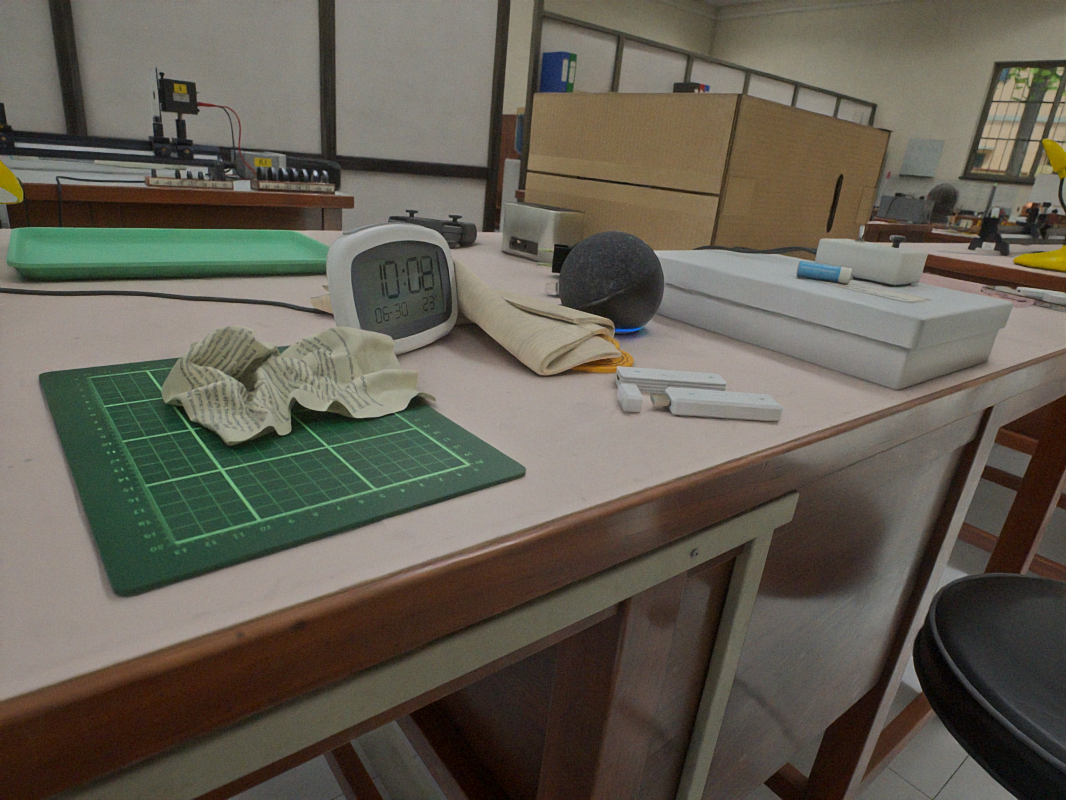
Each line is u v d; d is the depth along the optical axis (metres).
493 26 3.409
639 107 0.901
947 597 0.702
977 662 0.602
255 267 0.680
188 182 1.522
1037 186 2.305
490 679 0.611
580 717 0.436
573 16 8.922
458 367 0.465
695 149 0.845
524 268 0.896
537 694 0.549
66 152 1.640
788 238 0.977
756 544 0.456
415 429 0.350
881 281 0.638
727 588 0.481
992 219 4.595
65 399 0.342
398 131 3.292
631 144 0.922
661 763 0.518
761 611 0.536
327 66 2.960
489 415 0.386
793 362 0.566
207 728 0.203
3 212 1.312
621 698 0.414
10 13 2.281
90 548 0.232
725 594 0.483
